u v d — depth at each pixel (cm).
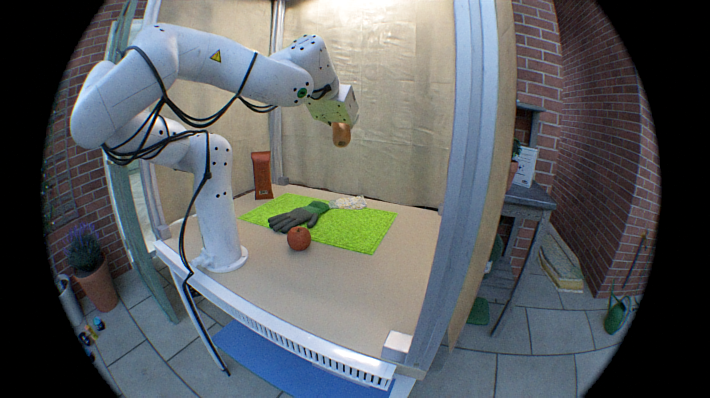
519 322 117.9
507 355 96.3
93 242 94.7
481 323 121.7
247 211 86.0
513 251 139.8
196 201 47.5
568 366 70.3
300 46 41.6
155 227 61.2
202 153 43.3
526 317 120.4
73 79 66.6
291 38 98.0
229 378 85.7
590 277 130.1
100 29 71.7
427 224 80.2
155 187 60.0
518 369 84.8
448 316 26.0
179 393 66.4
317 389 70.6
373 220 81.9
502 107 25.2
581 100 173.8
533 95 110.0
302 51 41.2
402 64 81.5
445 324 26.4
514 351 97.6
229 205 51.6
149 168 57.5
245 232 71.2
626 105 85.1
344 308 44.5
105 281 95.7
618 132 105.5
